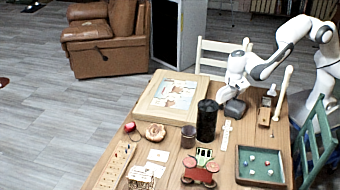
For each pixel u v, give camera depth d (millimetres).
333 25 1518
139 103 1592
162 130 1425
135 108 1555
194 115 1509
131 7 2850
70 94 3016
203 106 1397
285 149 1380
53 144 2420
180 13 2976
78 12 3451
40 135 2507
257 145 1401
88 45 2956
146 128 1450
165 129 1490
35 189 2044
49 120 2673
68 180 2120
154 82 1768
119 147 1354
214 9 5205
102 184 1183
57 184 2088
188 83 1761
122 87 3129
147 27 3010
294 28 1434
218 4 5092
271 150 1337
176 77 1817
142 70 3277
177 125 1501
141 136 1446
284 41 1427
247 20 4771
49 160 2275
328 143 1248
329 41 1551
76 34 2866
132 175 1139
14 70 3413
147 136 1411
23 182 2089
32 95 2996
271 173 1235
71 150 2367
